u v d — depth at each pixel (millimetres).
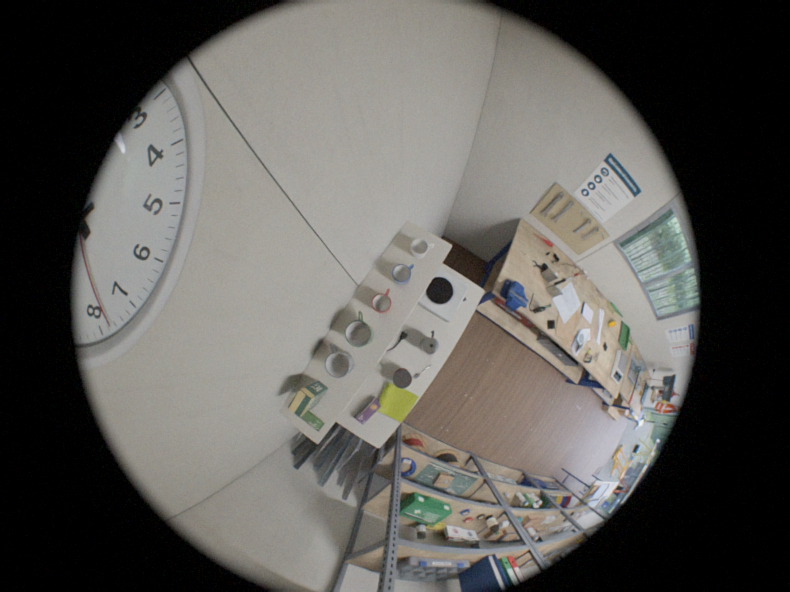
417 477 1129
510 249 1131
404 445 1219
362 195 375
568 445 1362
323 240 357
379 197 440
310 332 533
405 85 211
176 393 152
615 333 881
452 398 1776
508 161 846
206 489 228
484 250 1885
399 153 377
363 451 1350
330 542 364
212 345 214
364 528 547
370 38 84
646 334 598
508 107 511
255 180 160
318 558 229
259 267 247
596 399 1443
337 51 86
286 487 623
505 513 562
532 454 1458
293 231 271
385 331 646
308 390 513
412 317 1095
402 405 983
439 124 420
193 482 169
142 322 71
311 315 485
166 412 127
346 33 63
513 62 233
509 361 1791
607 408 1257
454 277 1055
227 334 240
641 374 669
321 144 202
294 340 468
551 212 909
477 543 415
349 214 379
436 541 511
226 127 85
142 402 81
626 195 329
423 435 1626
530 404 1643
